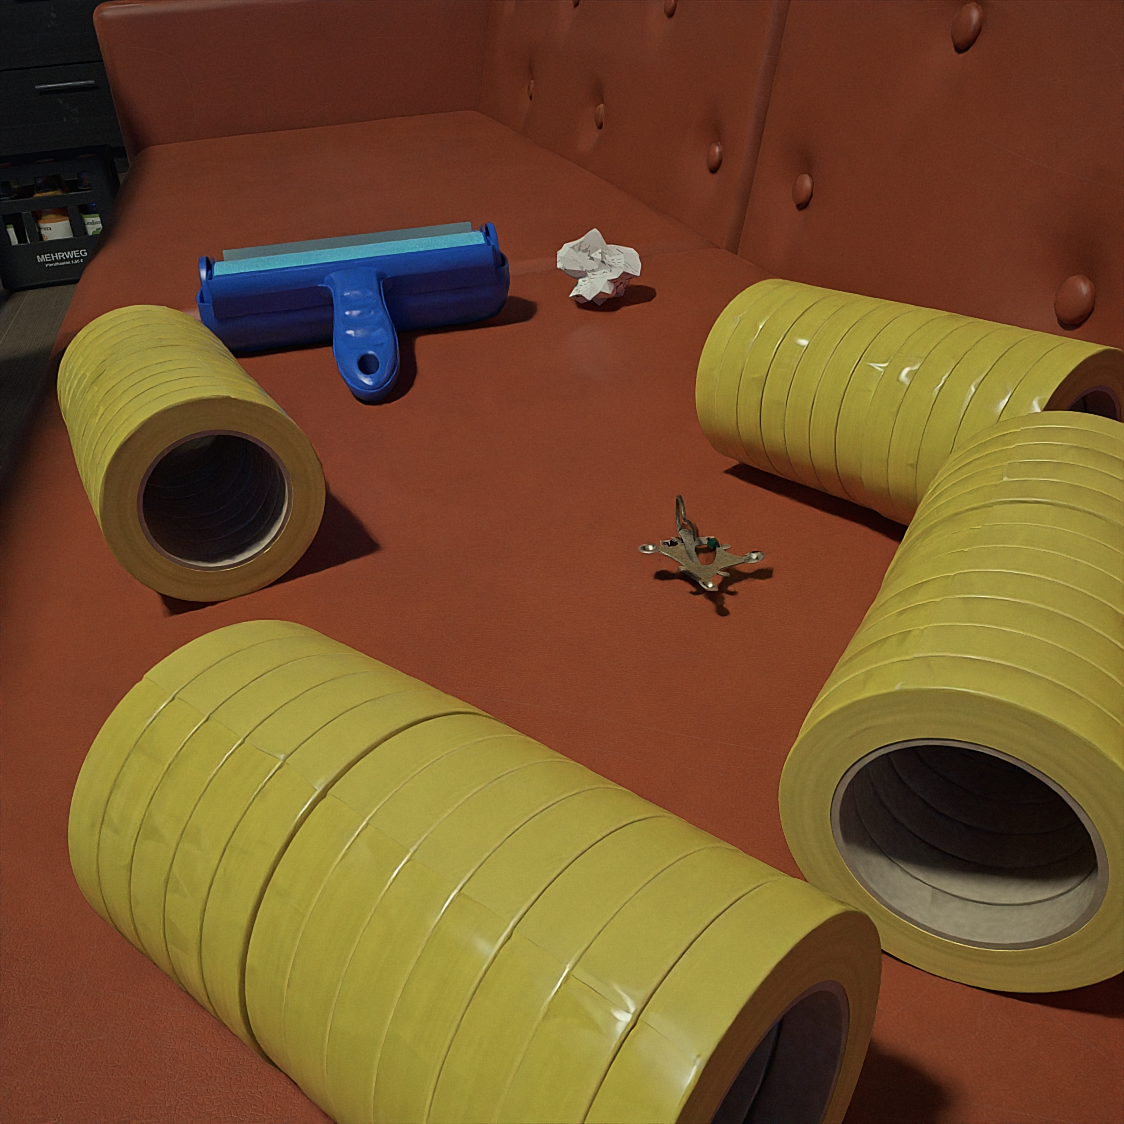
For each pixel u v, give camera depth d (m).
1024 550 0.260
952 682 0.219
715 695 0.353
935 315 0.411
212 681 0.233
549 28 1.335
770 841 0.295
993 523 0.276
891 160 0.663
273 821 0.203
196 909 0.208
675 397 0.578
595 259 0.714
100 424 0.408
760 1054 0.208
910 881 0.258
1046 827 0.267
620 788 0.212
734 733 0.335
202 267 0.667
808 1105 0.202
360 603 0.416
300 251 0.693
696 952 0.163
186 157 1.440
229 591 0.425
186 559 0.416
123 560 0.401
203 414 0.392
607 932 0.169
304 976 0.190
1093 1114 0.223
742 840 0.296
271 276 0.658
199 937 0.208
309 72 1.617
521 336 0.689
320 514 0.429
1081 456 0.299
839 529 0.441
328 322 0.684
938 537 0.286
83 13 3.917
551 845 0.185
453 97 1.685
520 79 1.474
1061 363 0.362
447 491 0.497
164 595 0.435
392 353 0.608
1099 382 0.374
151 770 0.223
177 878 0.212
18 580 0.458
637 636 0.385
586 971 0.165
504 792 0.197
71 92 4.018
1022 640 0.229
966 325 0.398
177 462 0.512
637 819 0.194
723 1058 0.155
